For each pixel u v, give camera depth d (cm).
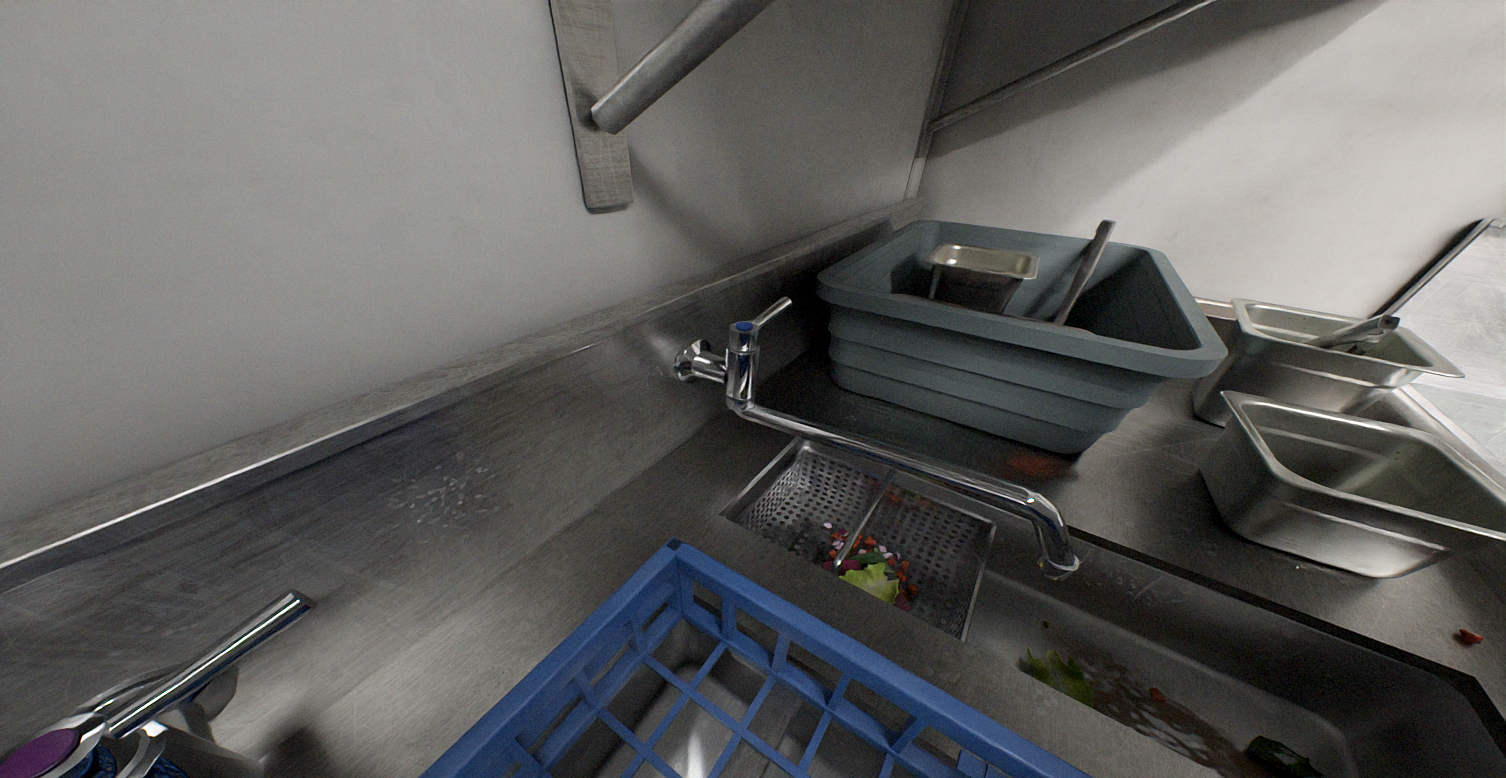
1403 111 60.2
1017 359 47.0
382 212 22.1
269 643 23.7
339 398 23.6
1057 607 47.7
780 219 53.8
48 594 16.7
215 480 18.5
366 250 22.1
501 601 34.4
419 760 25.9
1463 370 67.6
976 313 45.6
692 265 43.5
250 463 19.4
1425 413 52.5
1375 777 34.6
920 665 31.3
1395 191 63.9
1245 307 58.7
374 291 23.1
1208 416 57.5
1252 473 40.3
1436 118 59.2
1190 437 55.7
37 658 17.1
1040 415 49.4
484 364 27.5
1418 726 33.5
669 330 41.3
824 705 27.8
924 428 55.6
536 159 27.2
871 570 46.4
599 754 36.3
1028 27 75.0
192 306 18.2
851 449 39.4
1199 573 38.5
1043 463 50.4
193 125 16.5
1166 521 43.5
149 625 19.4
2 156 13.8
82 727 15.4
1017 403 50.1
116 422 17.7
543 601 34.5
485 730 19.7
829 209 64.0
